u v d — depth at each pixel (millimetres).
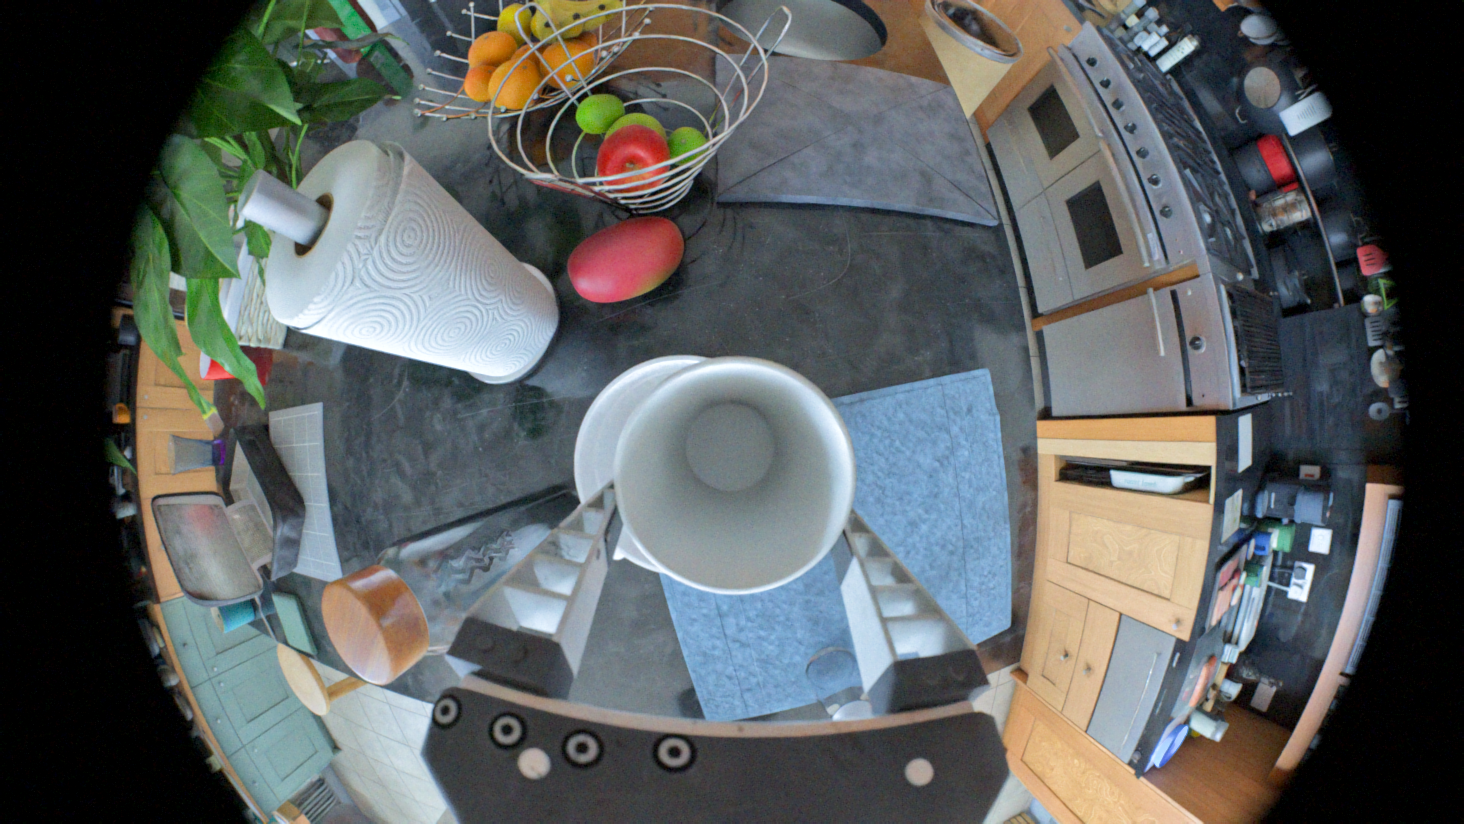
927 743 54
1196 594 564
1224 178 569
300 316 113
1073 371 1196
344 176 115
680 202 417
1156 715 559
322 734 924
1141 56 567
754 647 403
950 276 444
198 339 106
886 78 434
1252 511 551
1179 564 650
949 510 429
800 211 429
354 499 360
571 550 105
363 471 364
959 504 431
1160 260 696
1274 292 508
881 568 113
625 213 410
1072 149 922
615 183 304
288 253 110
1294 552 418
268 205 75
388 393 373
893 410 426
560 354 399
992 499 436
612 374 404
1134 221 730
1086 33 612
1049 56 828
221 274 78
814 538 131
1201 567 568
